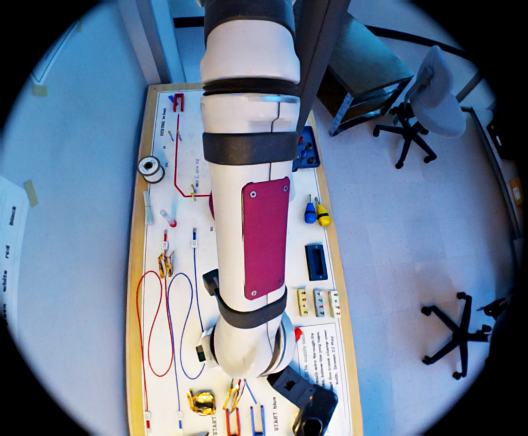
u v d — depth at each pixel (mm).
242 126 111
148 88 831
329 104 1709
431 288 1501
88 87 474
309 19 236
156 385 536
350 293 1461
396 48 2269
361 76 1449
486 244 1633
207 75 104
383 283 1493
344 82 1425
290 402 545
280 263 157
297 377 524
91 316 462
